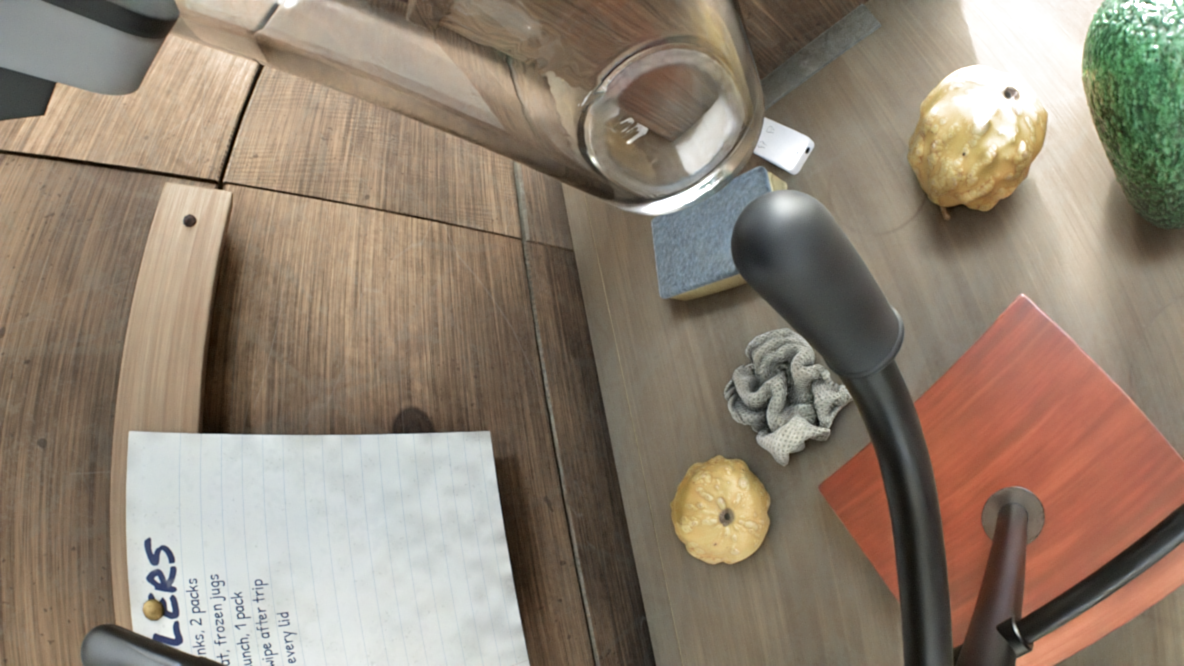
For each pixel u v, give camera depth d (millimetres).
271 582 192
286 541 207
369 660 206
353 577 222
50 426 157
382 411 305
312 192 326
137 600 143
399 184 385
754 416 278
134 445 170
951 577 160
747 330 314
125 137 229
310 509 223
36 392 156
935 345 216
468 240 414
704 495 249
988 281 196
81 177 203
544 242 476
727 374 323
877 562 189
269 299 278
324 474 236
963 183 172
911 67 227
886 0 236
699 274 307
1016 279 184
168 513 171
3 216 158
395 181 383
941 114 170
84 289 192
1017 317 154
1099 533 116
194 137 269
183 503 178
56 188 188
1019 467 147
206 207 239
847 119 262
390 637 219
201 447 195
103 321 197
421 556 252
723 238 294
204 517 183
